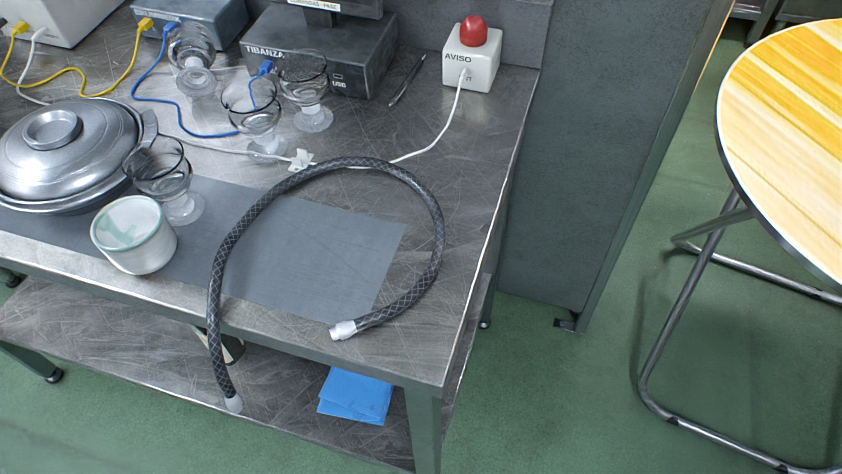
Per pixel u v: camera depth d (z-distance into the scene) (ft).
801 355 5.250
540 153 3.741
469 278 2.351
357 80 2.914
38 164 2.419
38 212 2.430
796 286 5.593
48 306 4.572
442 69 3.153
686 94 3.069
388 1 3.082
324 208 2.581
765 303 5.576
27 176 2.403
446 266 2.387
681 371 5.181
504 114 2.929
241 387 4.143
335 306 2.282
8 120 2.974
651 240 6.045
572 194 3.954
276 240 2.480
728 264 5.788
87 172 2.441
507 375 5.190
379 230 2.502
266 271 2.387
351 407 3.982
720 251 5.947
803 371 5.158
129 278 2.381
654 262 5.881
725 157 2.971
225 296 2.321
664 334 4.589
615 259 4.369
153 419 5.009
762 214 2.740
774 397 5.022
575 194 3.945
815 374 5.139
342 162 2.676
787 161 2.936
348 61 2.846
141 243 2.194
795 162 2.931
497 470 4.706
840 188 2.823
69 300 4.602
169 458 4.810
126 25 3.460
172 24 3.196
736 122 3.112
